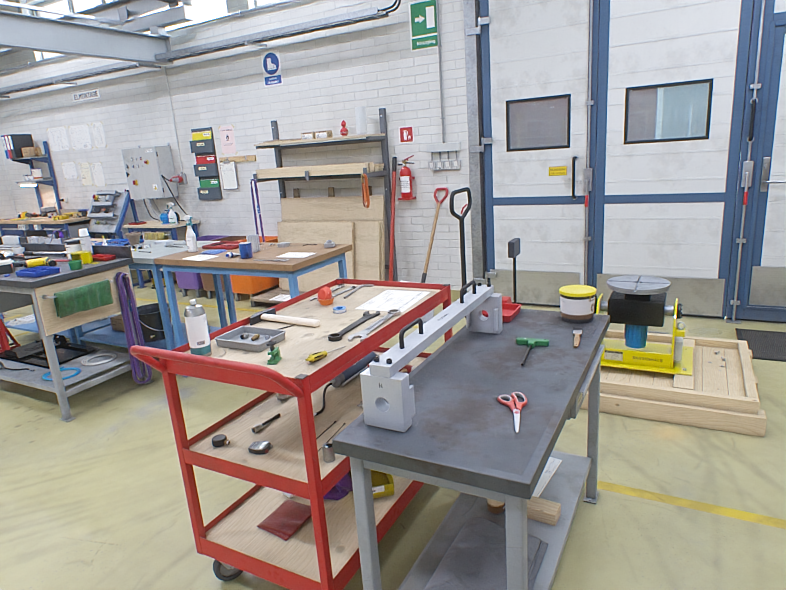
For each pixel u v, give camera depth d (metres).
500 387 1.597
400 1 4.719
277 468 1.727
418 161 5.167
